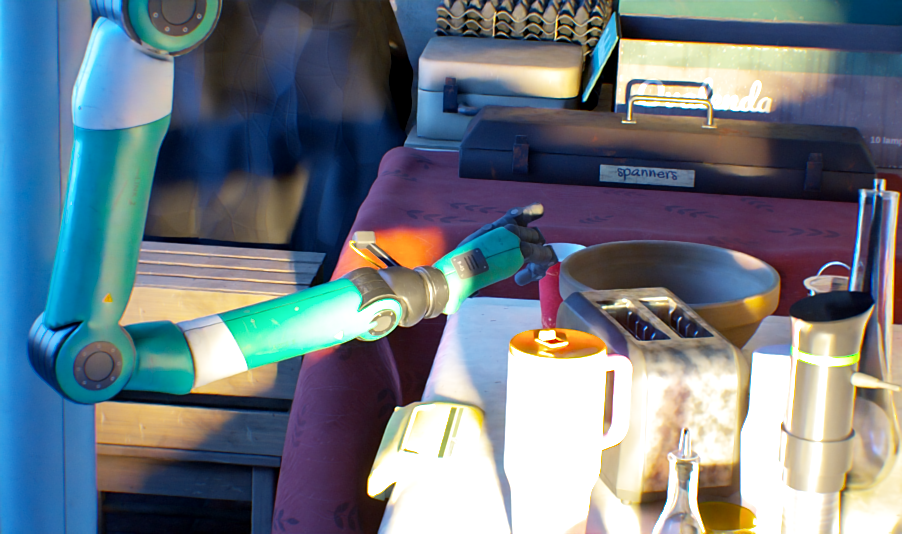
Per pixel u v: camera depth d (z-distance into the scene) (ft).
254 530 12.434
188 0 8.034
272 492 12.359
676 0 13.019
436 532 7.848
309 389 11.033
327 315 8.813
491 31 13.337
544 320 9.947
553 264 9.447
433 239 10.898
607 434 7.825
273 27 13.128
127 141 8.114
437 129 12.648
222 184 12.942
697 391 7.988
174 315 12.064
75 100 8.146
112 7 8.038
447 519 7.959
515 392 7.518
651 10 13.035
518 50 12.902
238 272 12.336
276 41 13.111
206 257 12.577
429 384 9.379
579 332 7.680
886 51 13.035
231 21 13.063
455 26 13.321
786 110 12.389
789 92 12.359
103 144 8.114
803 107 12.380
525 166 11.773
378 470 8.418
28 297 8.818
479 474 8.365
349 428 11.034
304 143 12.884
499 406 9.052
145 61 8.050
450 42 13.043
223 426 12.224
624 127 11.833
